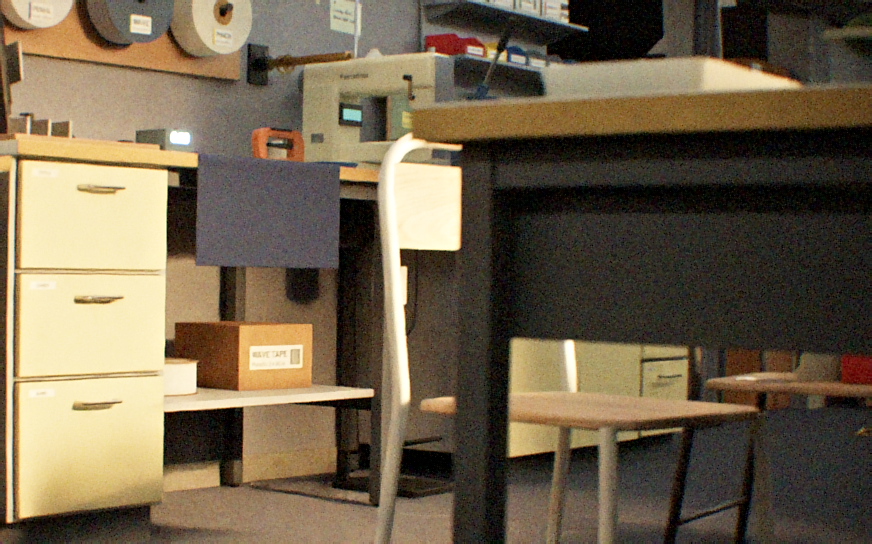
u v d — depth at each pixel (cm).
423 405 223.4
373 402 429.3
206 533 381.8
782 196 123.3
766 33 794.7
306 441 497.7
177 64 446.1
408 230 229.0
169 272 451.3
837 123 112.8
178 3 437.8
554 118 129.1
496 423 138.7
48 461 339.6
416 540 376.8
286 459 489.4
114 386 353.2
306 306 495.4
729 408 216.6
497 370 138.5
